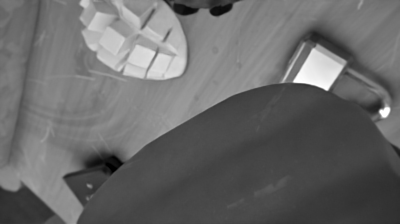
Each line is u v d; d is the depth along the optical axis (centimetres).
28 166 70.1
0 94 55.2
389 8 28.7
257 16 34.1
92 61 48.0
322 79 31.8
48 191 70.8
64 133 59.0
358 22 30.1
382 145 7.8
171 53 38.8
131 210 11.2
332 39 31.7
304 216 7.7
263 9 33.5
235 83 38.6
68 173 58.4
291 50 33.9
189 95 42.5
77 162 61.1
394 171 7.4
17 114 62.9
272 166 9.0
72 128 57.3
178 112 44.6
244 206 8.7
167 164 11.5
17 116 63.4
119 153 54.3
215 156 10.6
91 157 58.4
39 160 67.0
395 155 8.2
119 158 54.9
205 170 10.5
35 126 62.3
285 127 9.8
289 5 32.2
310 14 31.7
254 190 8.8
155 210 10.4
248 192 8.9
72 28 47.0
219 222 8.9
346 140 8.3
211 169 10.3
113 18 38.6
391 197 6.9
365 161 7.8
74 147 59.5
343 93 33.4
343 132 8.5
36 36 51.2
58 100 55.7
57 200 70.7
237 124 10.8
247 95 11.5
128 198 11.7
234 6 34.7
